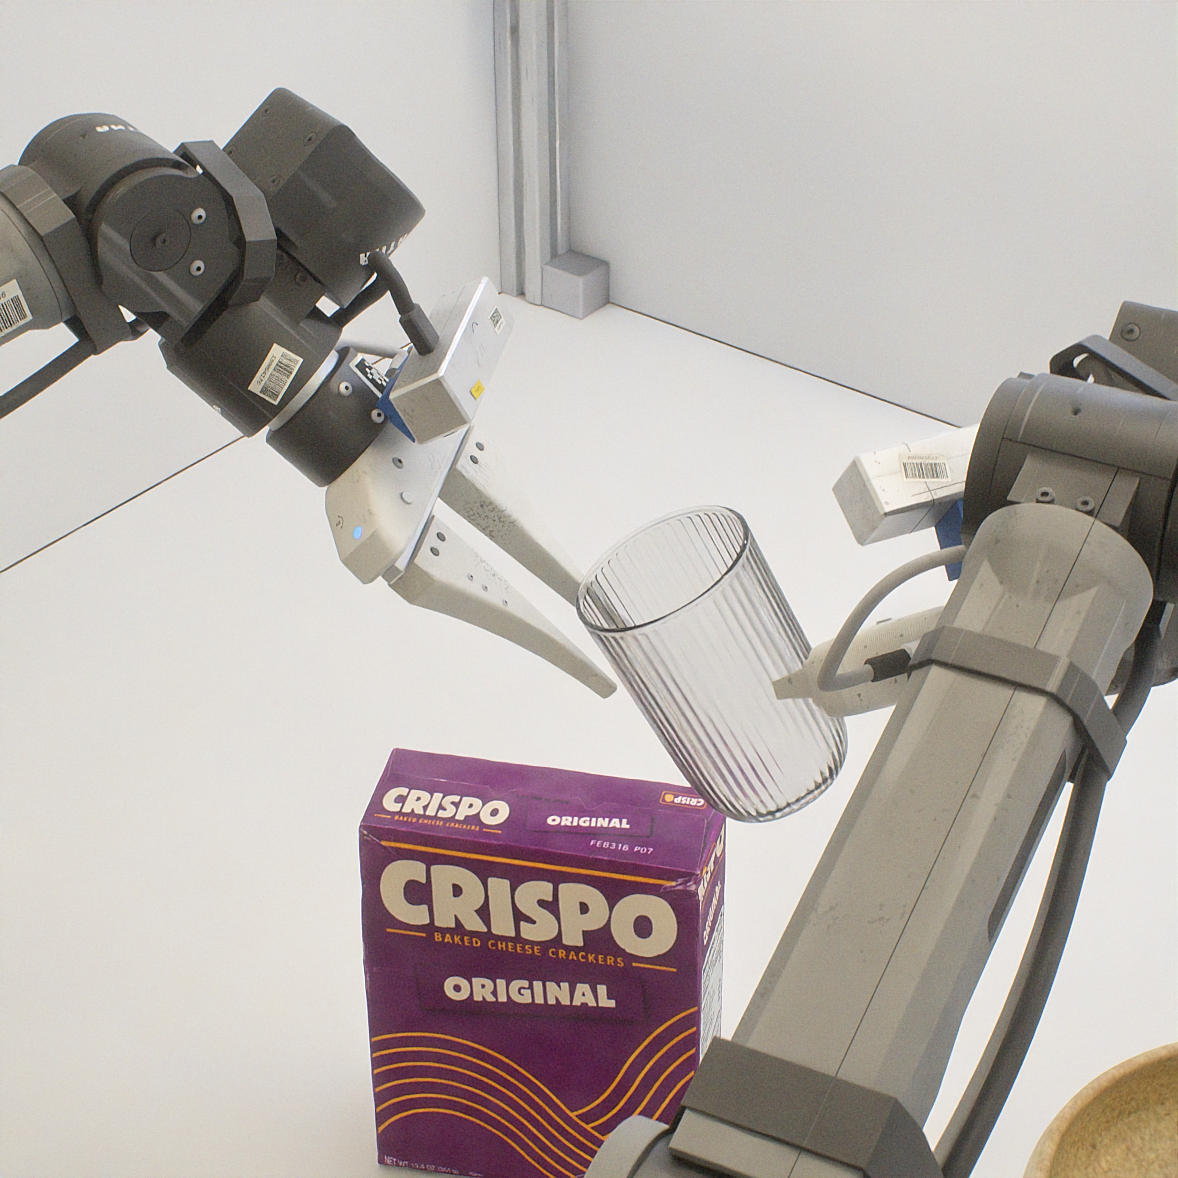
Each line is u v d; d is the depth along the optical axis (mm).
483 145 2075
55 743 1660
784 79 1935
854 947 720
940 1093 1402
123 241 1022
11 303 1017
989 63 1820
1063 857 772
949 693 769
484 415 1992
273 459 1942
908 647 946
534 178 2077
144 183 1016
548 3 2024
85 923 1519
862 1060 698
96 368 1827
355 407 1102
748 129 1976
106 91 1749
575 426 1978
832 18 1886
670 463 1933
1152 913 1520
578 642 1747
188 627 1764
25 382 1026
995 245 1882
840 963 717
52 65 1706
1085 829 773
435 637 1753
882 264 1952
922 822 742
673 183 2044
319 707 1689
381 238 1100
